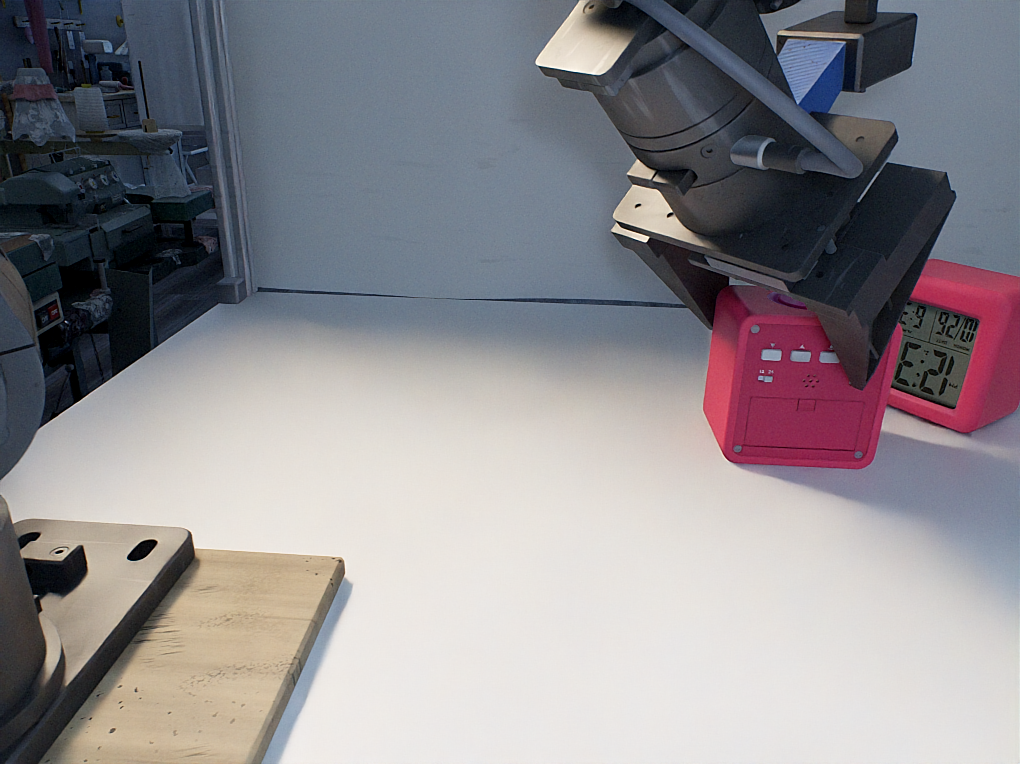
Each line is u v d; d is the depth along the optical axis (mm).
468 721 245
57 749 221
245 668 251
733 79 263
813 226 298
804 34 333
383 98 612
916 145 595
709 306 423
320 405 461
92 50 4435
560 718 247
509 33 591
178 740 225
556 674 264
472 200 636
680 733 242
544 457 406
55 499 361
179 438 419
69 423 434
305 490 372
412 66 600
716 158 284
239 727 229
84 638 249
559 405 467
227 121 603
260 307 634
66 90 4098
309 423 439
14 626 213
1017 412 468
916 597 305
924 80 577
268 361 525
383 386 489
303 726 242
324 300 655
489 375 508
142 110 4024
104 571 281
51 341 1360
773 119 282
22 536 301
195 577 294
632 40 246
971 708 253
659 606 298
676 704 253
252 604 280
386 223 649
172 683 245
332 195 646
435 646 276
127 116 4276
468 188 632
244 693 242
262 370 510
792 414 391
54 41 4275
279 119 628
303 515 352
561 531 343
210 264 4258
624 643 279
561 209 643
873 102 593
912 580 315
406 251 655
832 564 324
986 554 333
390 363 525
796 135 296
